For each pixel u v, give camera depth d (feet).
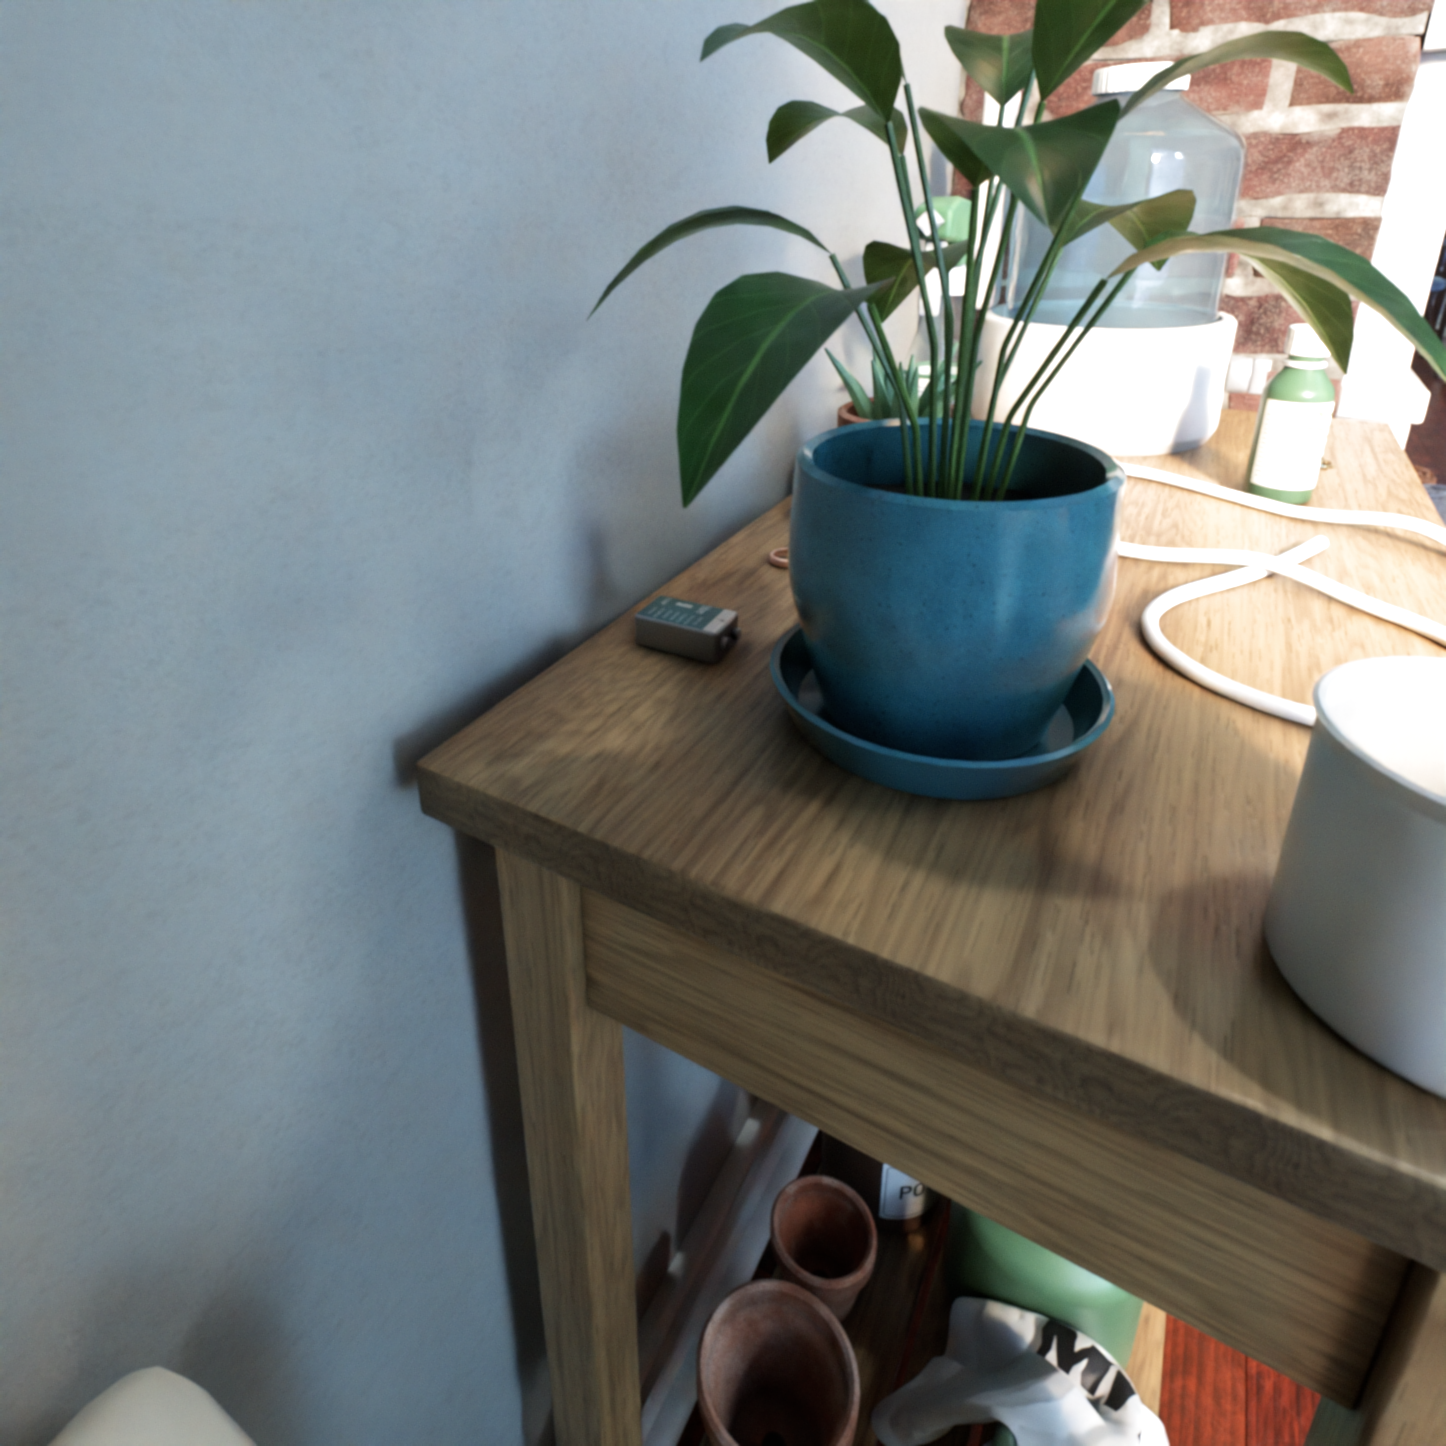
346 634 1.165
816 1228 2.266
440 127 1.165
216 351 0.953
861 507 1.024
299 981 1.190
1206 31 2.698
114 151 0.836
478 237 1.255
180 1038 1.048
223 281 0.947
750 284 0.902
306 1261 1.285
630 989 1.257
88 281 0.835
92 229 0.831
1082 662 1.097
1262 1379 2.556
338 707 1.173
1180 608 1.557
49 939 0.900
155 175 0.871
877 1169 2.258
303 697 1.122
